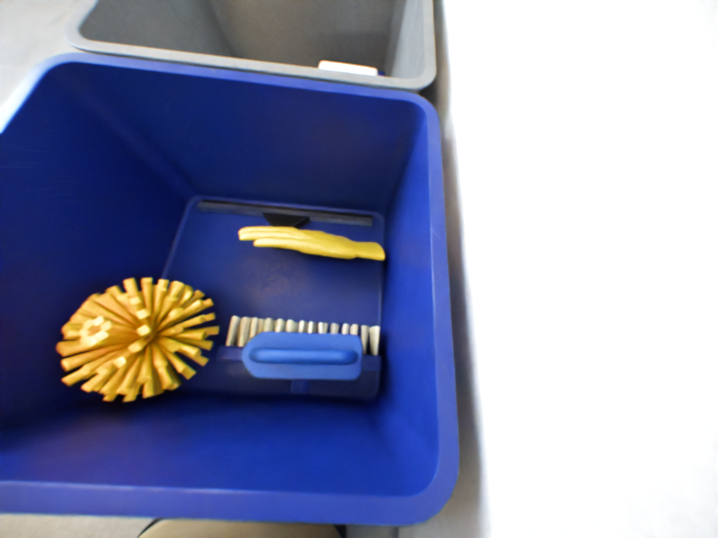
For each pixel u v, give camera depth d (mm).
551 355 129
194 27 461
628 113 101
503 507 156
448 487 163
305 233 404
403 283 308
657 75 92
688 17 84
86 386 253
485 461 178
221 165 400
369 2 500
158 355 275
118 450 193
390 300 375
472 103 247
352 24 534
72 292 293
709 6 79
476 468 189
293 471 181
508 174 178
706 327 74
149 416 266
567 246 125
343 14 520
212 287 426
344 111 299
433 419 184
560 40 140
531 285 147
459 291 242
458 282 246
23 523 337
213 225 464
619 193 102
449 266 272
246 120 319
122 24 330
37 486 148
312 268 451
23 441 197
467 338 219
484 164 214
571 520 111
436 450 174
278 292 431
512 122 179
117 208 340
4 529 334
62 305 284
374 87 302
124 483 155
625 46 104
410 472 185
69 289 290
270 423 271
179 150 375
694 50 82
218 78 272
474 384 201
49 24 659
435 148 260
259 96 288
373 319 428
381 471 189
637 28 100
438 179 247
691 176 80
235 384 380
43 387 271
